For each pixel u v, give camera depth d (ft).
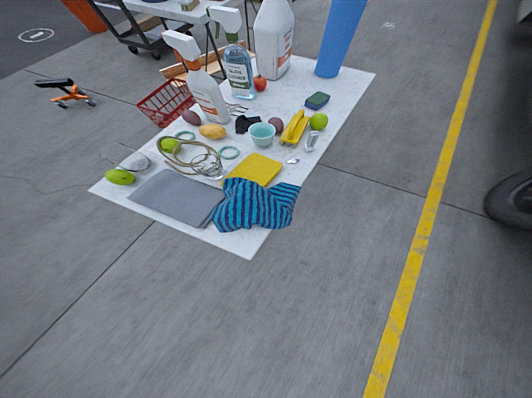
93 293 3.302
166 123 4.634
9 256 3.568
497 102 5.611
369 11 8.202
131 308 3.205
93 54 6.590
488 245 3.721
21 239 3.712
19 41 6.933
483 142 4.911
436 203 4.119
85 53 6.614
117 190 1.633
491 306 3.255
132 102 5.503
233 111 2.080
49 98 5.556
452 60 6.575
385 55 6.685
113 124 5.107
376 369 2.871
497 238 3.785
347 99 2.181
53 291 3.312
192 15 3.083
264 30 1.771
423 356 2.945
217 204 1.503
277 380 2.808
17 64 6.297
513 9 8.384
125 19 7.733
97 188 1.640
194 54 1.248
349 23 1.738
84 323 3.106
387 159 4.644
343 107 2.121
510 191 3.795
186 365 2.878
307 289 3.353
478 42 7.116
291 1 8.515
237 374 2.835
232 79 1.910
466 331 3.093
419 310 3.221
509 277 3.463
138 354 2.933
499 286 3.395
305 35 7.262
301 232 3.813
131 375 2.822
